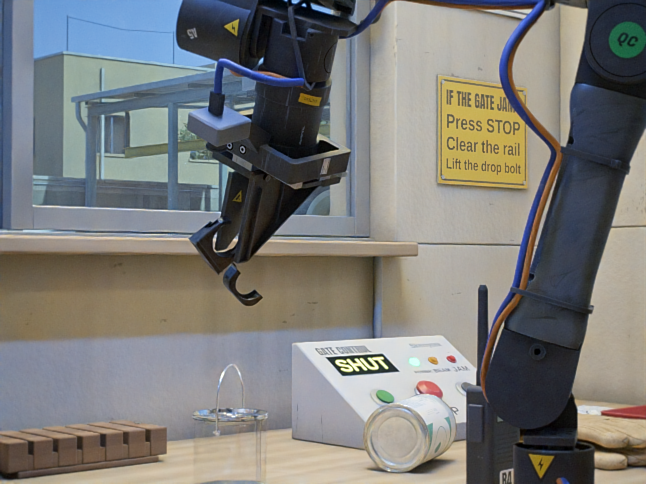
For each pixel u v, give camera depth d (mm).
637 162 2099
